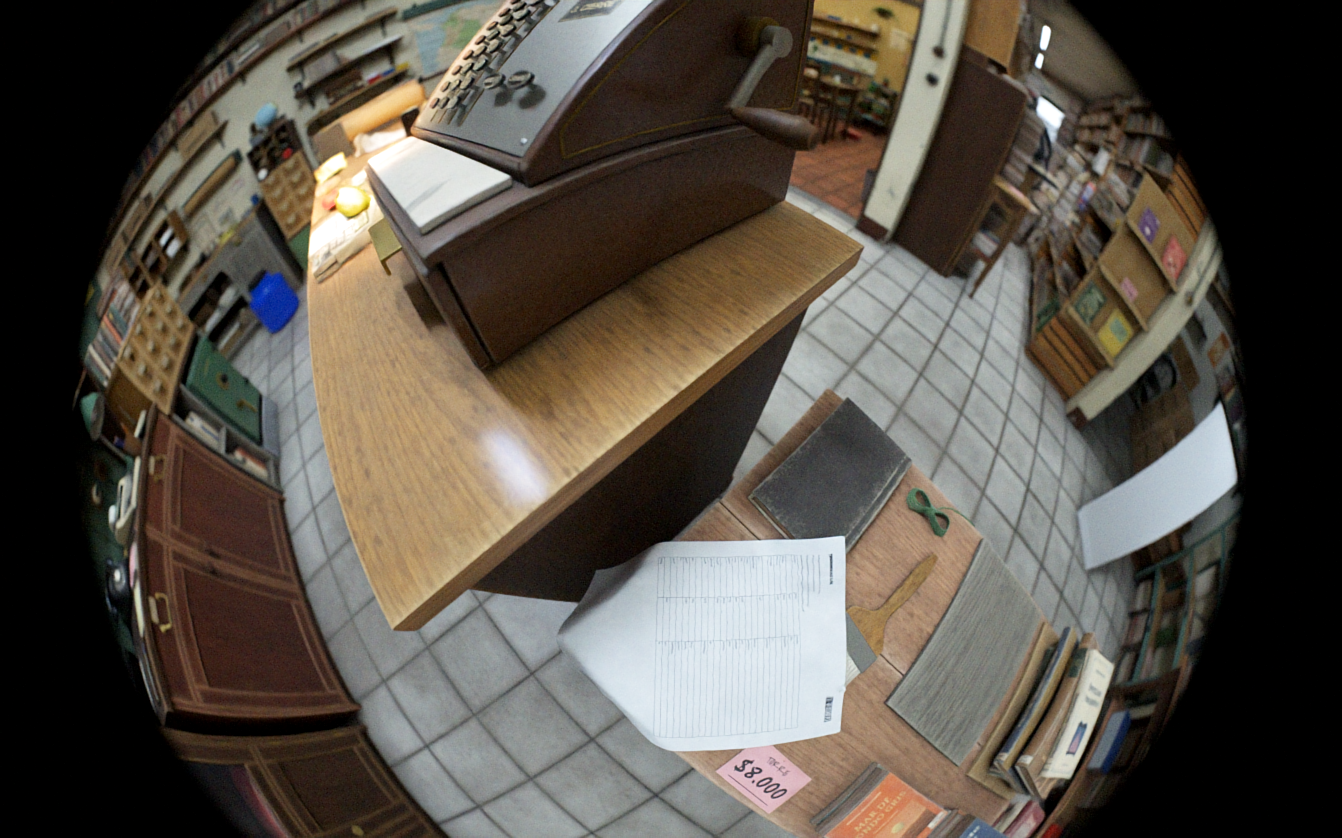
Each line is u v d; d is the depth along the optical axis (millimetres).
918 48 822
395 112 914
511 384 283
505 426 265
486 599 1041
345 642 895
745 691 340
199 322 1252
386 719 776
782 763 290
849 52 2826
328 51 799
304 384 1470
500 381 284
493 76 183
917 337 1580
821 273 350
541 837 621
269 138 980
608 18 147
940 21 576
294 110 1048
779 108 271
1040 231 2048
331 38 703
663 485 574
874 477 432
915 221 1773
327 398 280
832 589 378
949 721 275
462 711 845
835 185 2369
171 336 478
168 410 434
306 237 1730
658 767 793
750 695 337
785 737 307
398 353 303
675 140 233
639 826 674
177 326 527
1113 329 858
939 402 1396
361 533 220
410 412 271
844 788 260
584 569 592
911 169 1449
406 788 635
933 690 304
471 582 237
